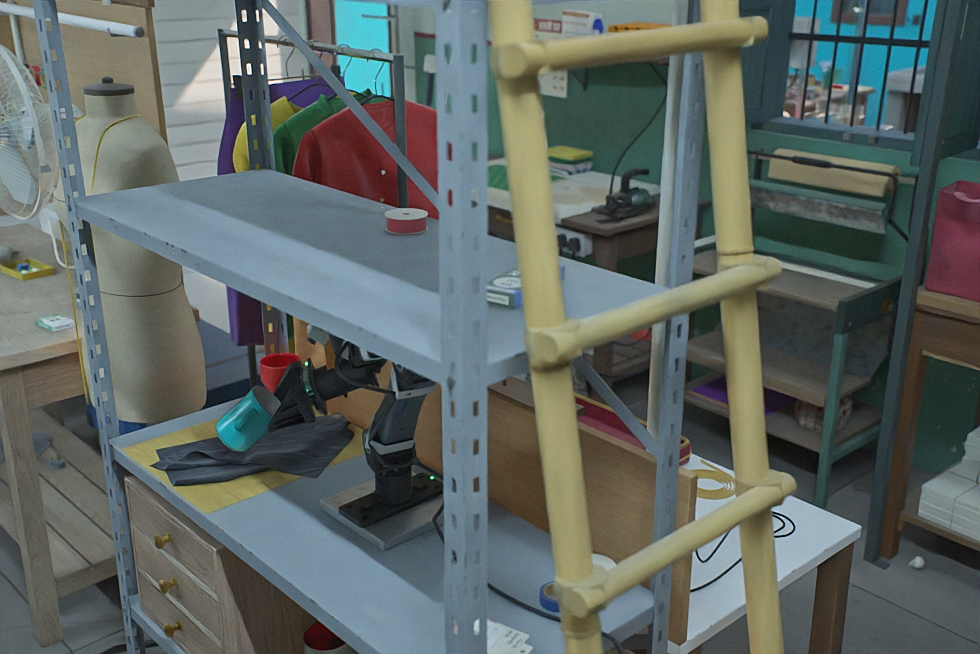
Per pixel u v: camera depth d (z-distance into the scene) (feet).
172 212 6.187
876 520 10.651
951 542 11.208
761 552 4.671
